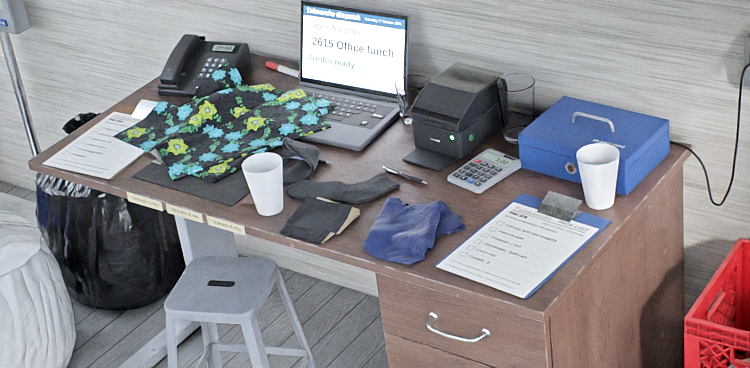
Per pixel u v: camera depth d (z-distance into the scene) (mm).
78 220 4038
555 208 3010
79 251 4080
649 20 3115
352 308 4082
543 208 3024
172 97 3724
